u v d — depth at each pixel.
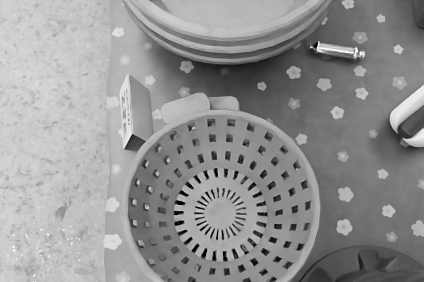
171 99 0.735
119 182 0.697
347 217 0.674
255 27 0.596
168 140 0.627
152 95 0.738
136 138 0.717
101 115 1.551
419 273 0.467
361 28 0.764
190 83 0.742
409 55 0.747
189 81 0.743
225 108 0.643
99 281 1.393
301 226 0.596
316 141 0.709
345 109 0.723
